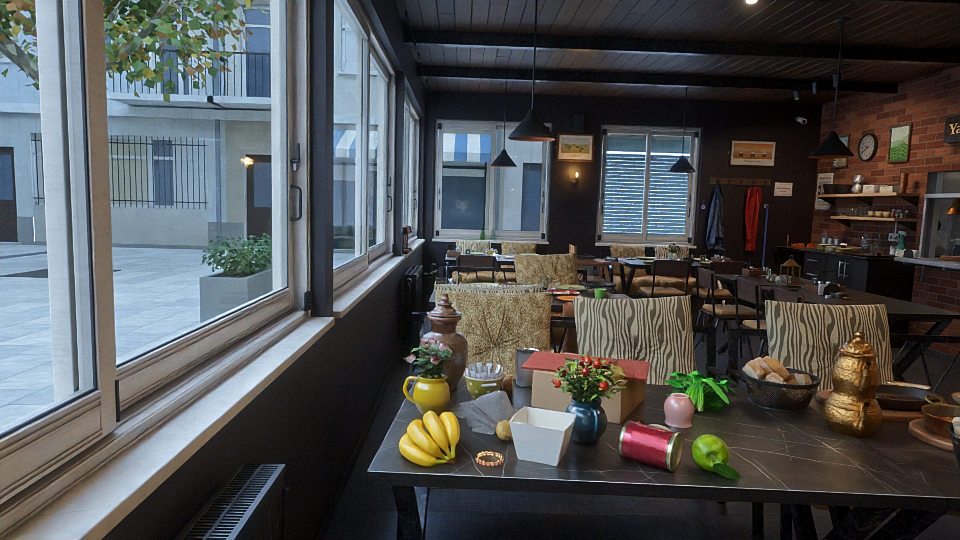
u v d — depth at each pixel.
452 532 2.477
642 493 1.293
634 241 7.965
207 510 1.173
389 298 4.418
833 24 4.511
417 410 1.705
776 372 1.806
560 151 7.740
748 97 7.462
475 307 2.636
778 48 5.057
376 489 2.828
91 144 0.967
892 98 6.504
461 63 6.105
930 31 4.611
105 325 1.018
